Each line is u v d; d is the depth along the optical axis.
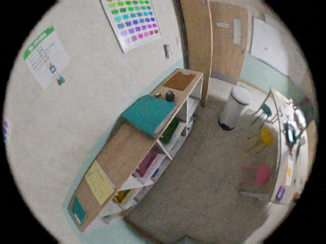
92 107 0.466
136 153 0.549
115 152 0.584
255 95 1.523
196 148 1.335
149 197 1.064
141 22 0.393
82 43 0.232
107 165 0.538
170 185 1.119
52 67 0.160
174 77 0.904
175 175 1.188
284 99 0.509
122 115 0.659
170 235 0.610
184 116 0.992
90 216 0.295
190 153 1.318
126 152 0.567
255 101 1.441
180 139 1.402
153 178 1.161
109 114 0.595
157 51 0.675
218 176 1.008
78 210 0.301
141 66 0.635
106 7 0.158
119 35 0.361
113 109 0.608
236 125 1.330
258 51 0.848
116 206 0.627
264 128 0.737
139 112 0.645
